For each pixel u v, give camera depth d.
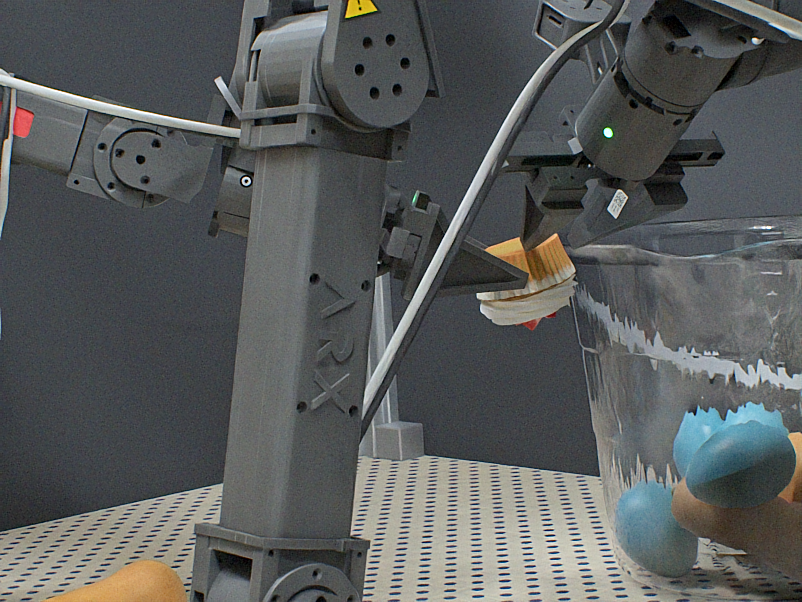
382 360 0.910
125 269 1.755
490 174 0.921
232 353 1.848
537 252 1.134
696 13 0.995
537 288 1.132
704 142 1.106
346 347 0.838
